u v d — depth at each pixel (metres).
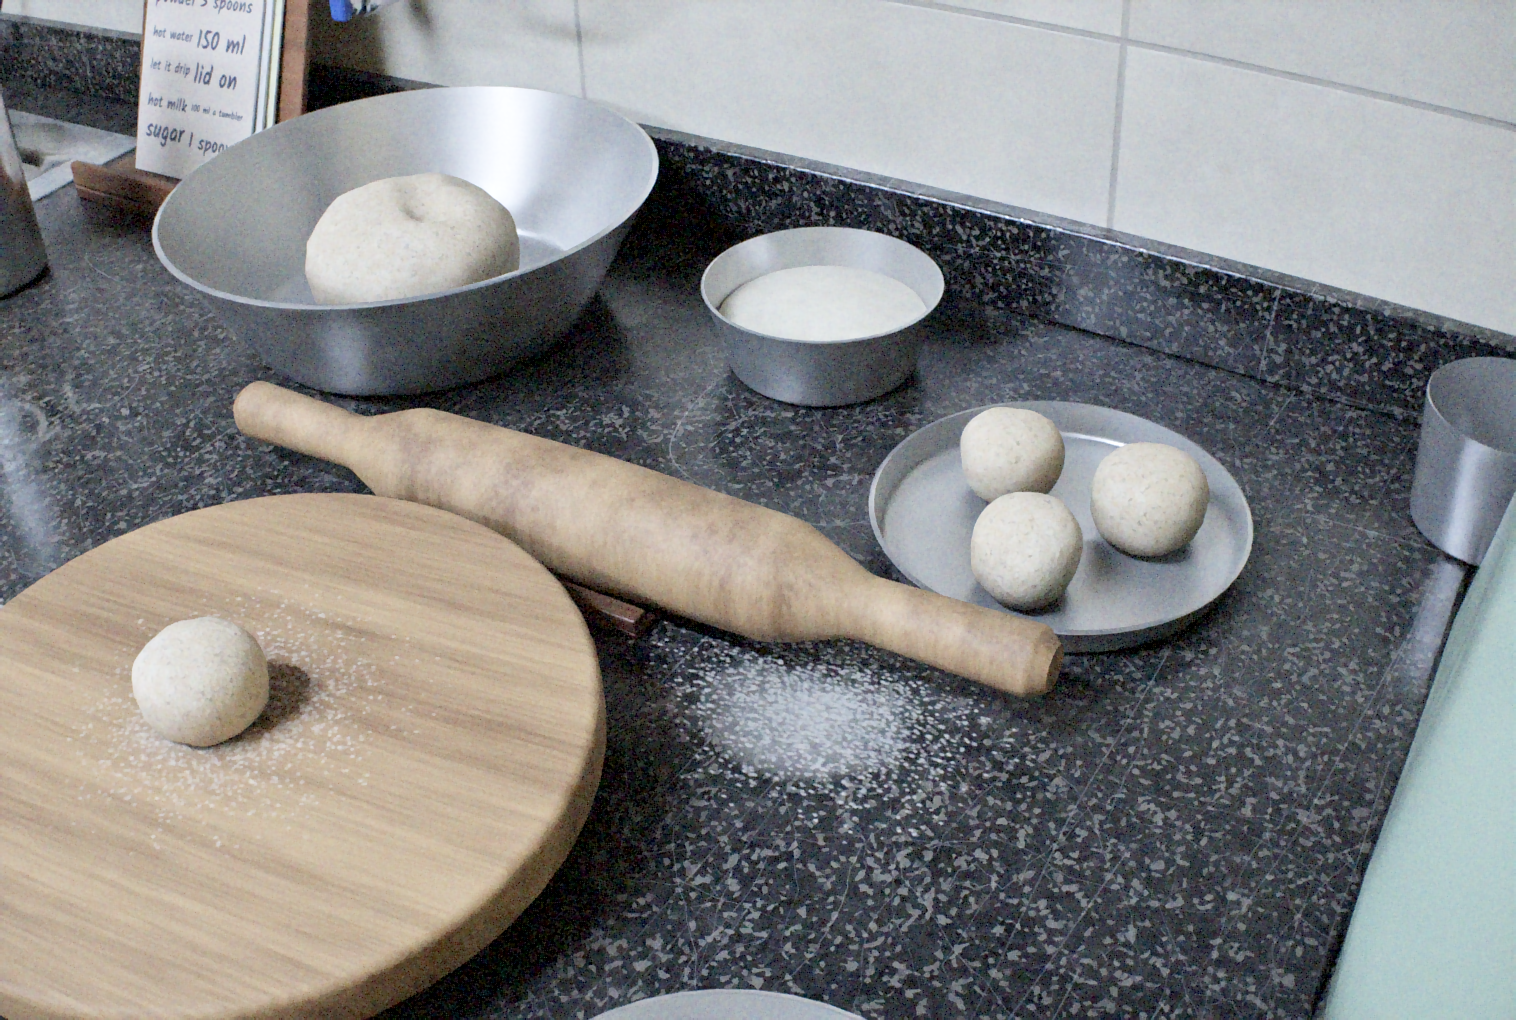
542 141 0.822
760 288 0.727
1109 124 0.682
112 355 0.758
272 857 0.439
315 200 0.818
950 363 0.715
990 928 0.459
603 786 0.513
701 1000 0.387
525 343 0.708
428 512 0.570
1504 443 0.617
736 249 0.727
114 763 0.470
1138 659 0.551
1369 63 0.601
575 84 0.837
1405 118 0.604
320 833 0.446
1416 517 0.601
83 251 0.857
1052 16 0.669
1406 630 0.555
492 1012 0.441
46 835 0.446
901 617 0.517
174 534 0.566
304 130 0.814
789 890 0.475
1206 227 0.682
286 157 0.808
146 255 0.847
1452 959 0.329
